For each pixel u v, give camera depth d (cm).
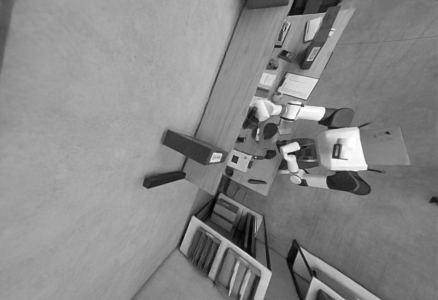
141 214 72.5
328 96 202.1
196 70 69.5
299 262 186.3
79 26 31.2
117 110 42.6
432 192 167.0
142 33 41.6
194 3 54.7
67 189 39.4
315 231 195.0
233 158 141.4
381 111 183.0
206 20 63.6
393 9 191.2
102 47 34.9
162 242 111.0
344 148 73.9
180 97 66.0
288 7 75.3
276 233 211.3
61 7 29.0
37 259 41.4
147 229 83.4
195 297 114.5
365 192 80.8
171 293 110.8
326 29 106.7
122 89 41.7
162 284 113.7
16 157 30.6
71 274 51.8
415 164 171.4
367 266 178.0
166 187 84.9
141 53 43.0
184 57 59.2
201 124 88.6
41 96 29.9
